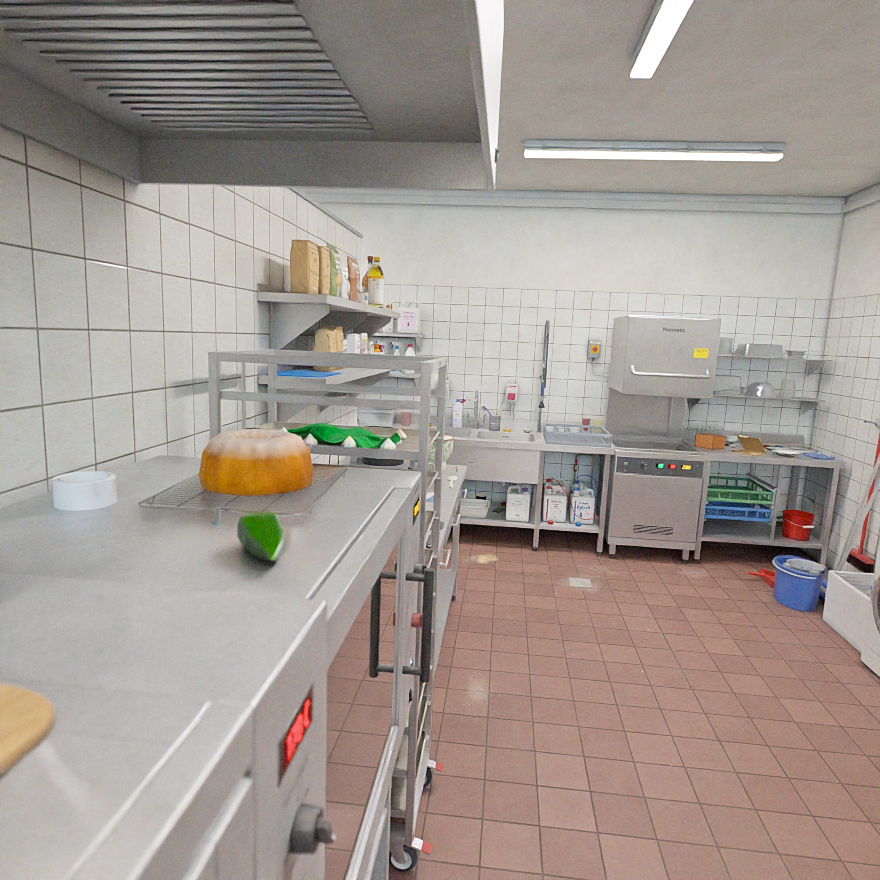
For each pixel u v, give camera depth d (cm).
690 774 245.6
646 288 520.4
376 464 330.0
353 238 353.9
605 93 309.4
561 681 309.0
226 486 115.7
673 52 263.3
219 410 174.4
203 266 183.8
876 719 288.4
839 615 374.3
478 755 251.5
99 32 92.8
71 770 36.1
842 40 247.1
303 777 55.9
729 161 412.7
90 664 47.3
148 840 31.4
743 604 411.9
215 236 190.1
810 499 521.3
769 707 294.2
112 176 140.1
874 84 286.0
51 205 122.2
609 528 482.9
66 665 47.0
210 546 93.8
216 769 37.5
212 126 135.6
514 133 375.2
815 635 371.2
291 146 143.4
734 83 291.3
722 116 333.3
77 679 45.2
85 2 85.2
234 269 204.4
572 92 309.9
